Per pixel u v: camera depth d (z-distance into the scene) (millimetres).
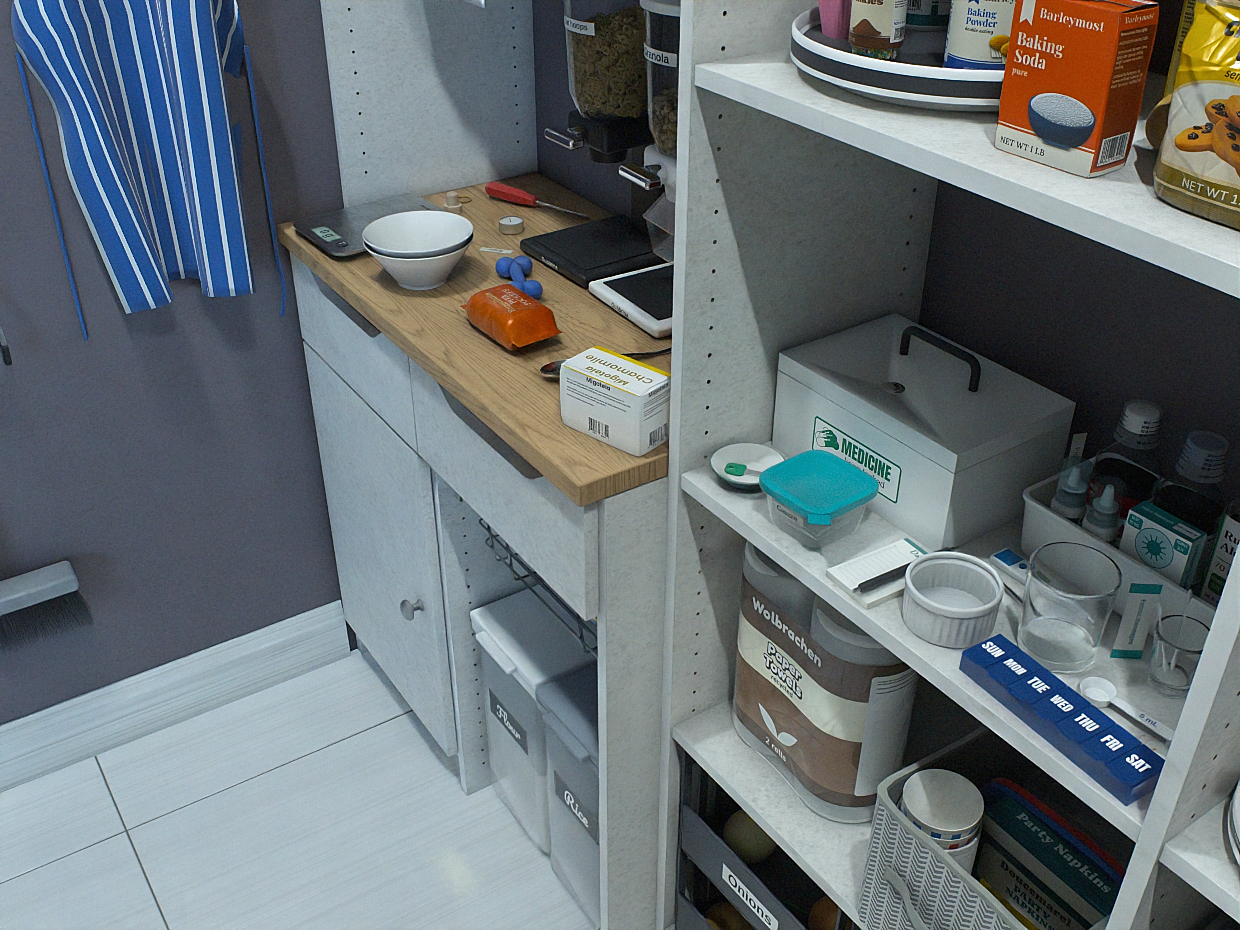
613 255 1784
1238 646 823
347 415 1969
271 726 2261
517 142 2113
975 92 965
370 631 2245
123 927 1885
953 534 1234
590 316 1663
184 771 2164
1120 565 1131
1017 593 1187
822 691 1351
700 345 1293
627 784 1607
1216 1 775
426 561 1854
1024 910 1218
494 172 2111
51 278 1791
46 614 1964
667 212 1830
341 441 2039
